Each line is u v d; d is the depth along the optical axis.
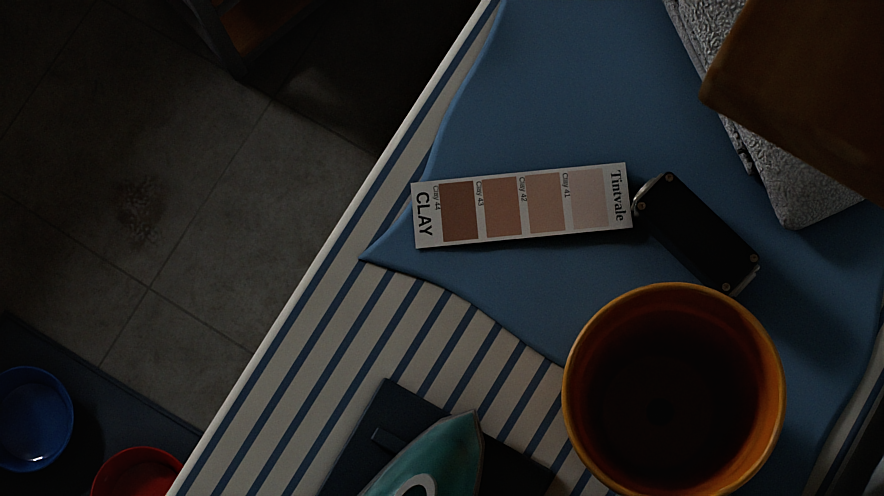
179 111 1.946
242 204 1.908
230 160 1.924
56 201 1.925
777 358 0.811
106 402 1.850
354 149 1.917
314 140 1.924
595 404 0.912
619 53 1.001
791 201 0.942
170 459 1.786
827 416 0.929
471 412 0.915
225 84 1.951
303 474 0.943
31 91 1.968
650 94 0.992
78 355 1.871
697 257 0.925
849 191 0.946
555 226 0.968
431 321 0.963
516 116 0.994
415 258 0.972
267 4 1.908
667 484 0.853
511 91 0.998
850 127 0.319
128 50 1.973
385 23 1.959
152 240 1.903
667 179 0.940
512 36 1.007
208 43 1.941
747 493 0.920
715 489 0.809
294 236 1.893
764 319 0.949
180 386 1.853
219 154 1.927
